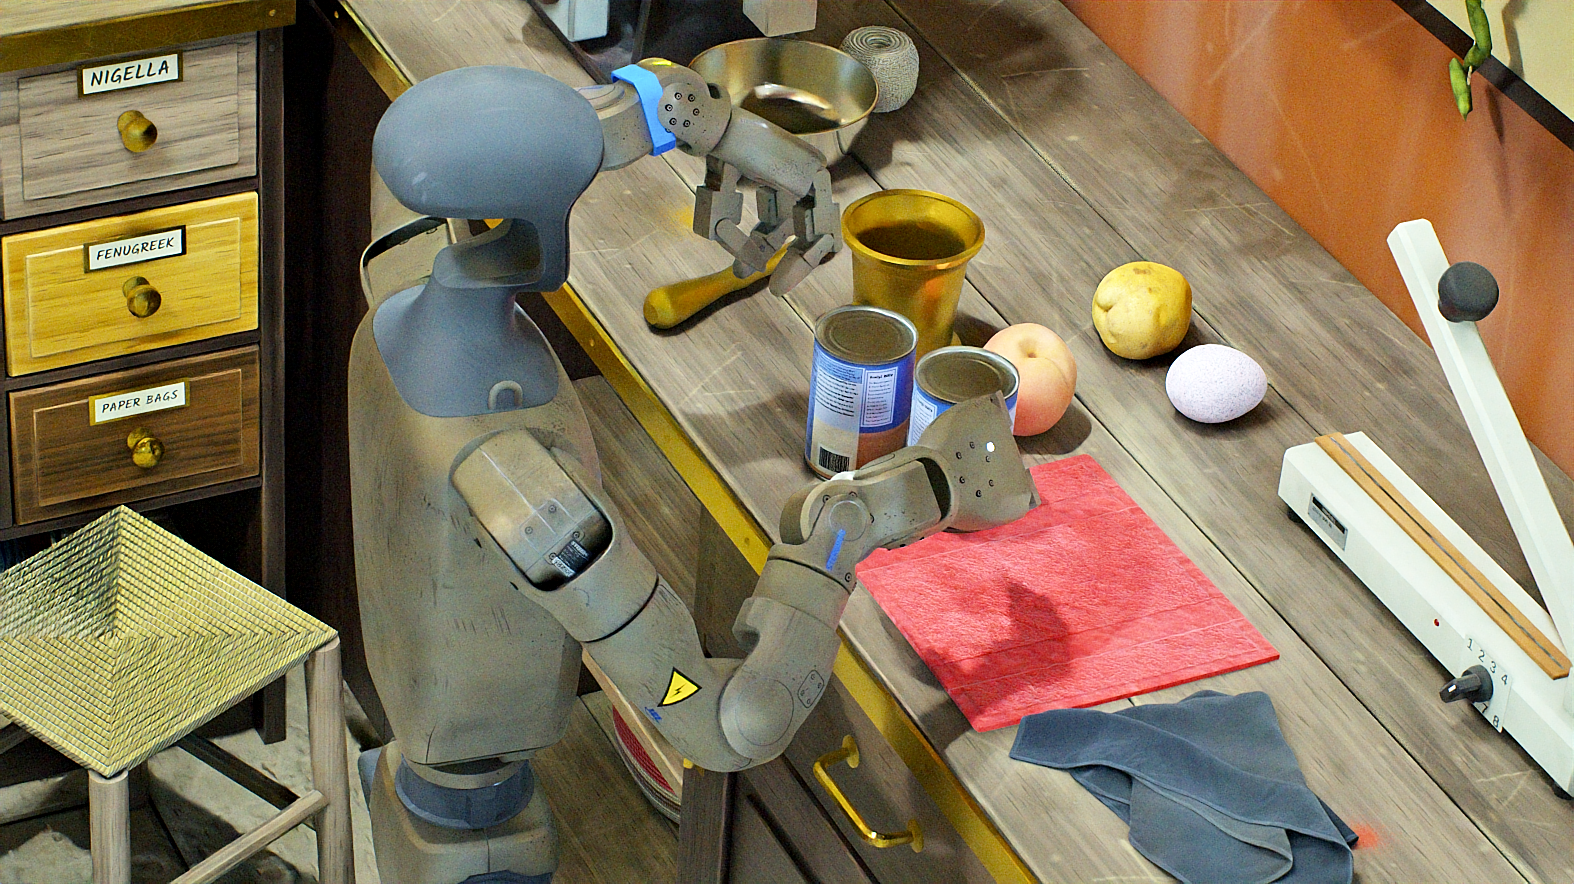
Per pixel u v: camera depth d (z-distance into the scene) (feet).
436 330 8.358
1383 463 9.626
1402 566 9.296
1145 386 10.158
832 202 9.448
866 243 10.108
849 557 8.520
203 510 13.296
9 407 12.033
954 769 8.850
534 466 8.165
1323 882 8.600
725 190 9.414
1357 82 10.497
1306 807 8.715
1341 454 9.622
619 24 11.438
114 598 11.882
